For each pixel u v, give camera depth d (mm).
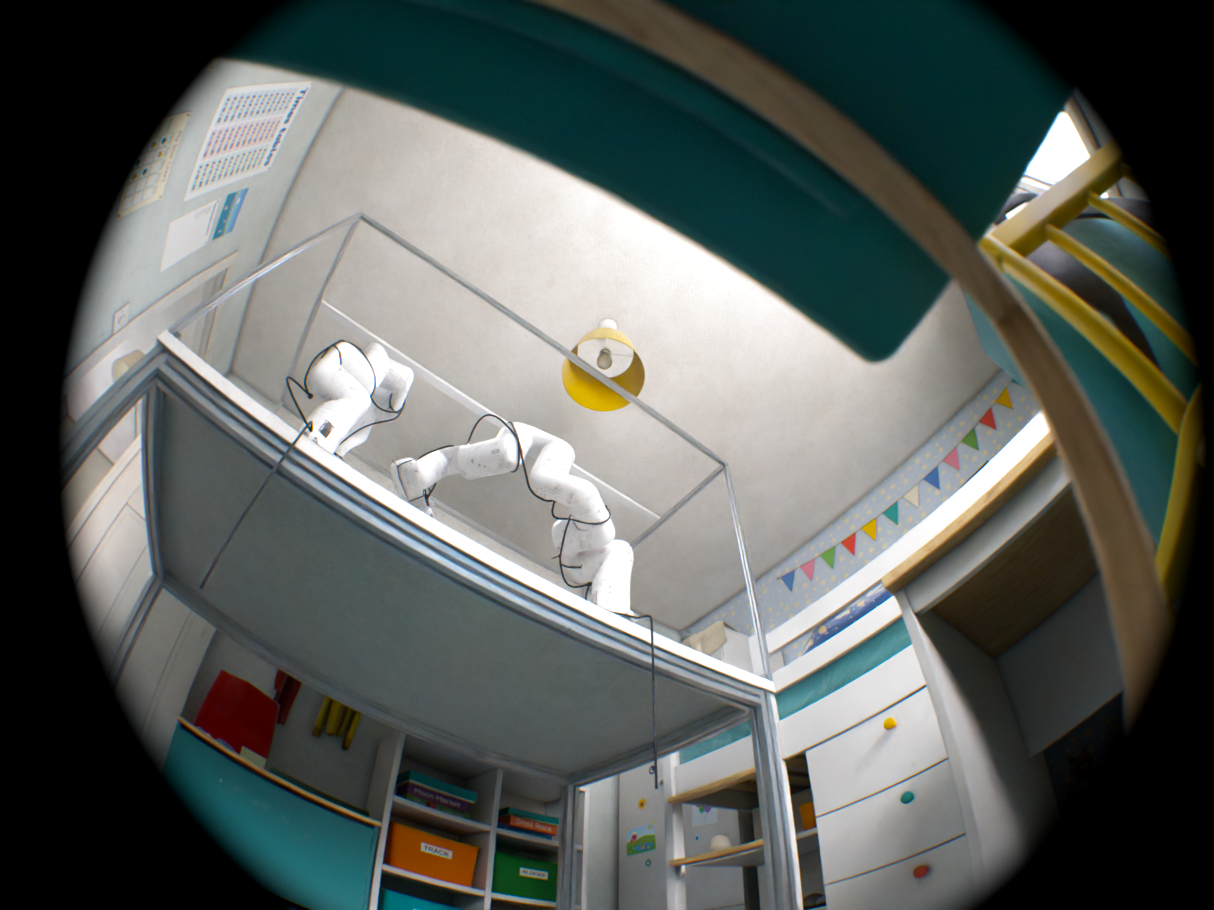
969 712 567
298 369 2346
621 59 138
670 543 3037
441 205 1926
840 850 902
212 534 946
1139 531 92
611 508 2879
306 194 1818
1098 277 268
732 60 127
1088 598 737
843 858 878
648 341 2316
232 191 1311
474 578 919
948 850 682
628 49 136
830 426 2573
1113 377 264
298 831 938
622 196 190
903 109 158
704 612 3429
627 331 2288
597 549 1372
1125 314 240
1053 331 337
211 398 711
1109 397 270
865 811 933
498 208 1952
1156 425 215
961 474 2311
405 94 157
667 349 2339
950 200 180
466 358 2352
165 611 1288
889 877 743
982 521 623
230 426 714
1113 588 95
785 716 1361
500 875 1371
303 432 791
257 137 1221
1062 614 782
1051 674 731
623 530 2975
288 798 1000
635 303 2212
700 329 2282
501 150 1804
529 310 2224
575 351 2024
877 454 2677
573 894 1240
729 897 1403
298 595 1052
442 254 2056
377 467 2064
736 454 2673
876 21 135
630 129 172
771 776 1033
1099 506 110
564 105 166
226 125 981
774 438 2616
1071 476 125
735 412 2529
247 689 1280
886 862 782
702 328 2279
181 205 1028
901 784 909
